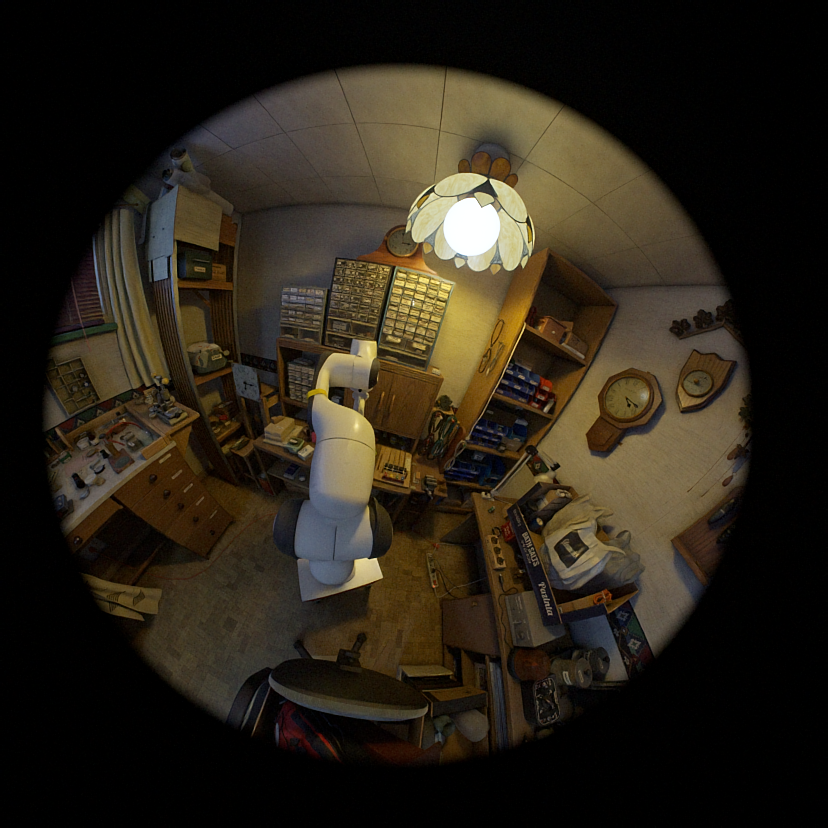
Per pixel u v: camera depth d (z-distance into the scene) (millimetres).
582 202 204
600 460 542
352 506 203
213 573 565
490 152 187
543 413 876
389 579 935
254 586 630
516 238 379
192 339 739
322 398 315
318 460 225
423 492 967
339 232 733
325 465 216
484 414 999
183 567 481
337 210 652
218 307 731
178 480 473
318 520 222
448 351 1080
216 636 301
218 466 1033
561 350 695
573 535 395
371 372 416
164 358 579
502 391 876
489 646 357
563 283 609
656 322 290
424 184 423
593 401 643
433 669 419
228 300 711
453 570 1057
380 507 281
